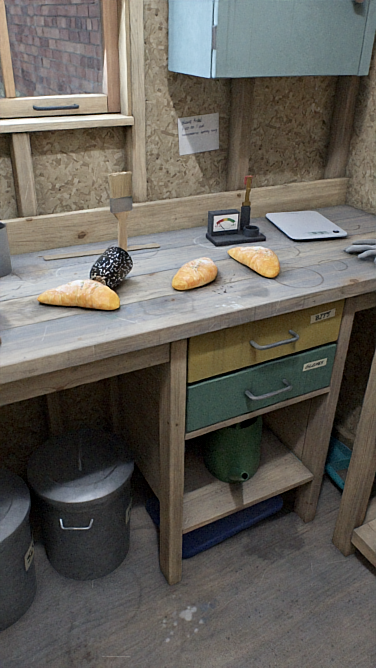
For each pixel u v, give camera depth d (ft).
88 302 3.620
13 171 4.410
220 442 5.011
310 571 5.174
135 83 4.404
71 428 5.951
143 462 5.159
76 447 4.918
